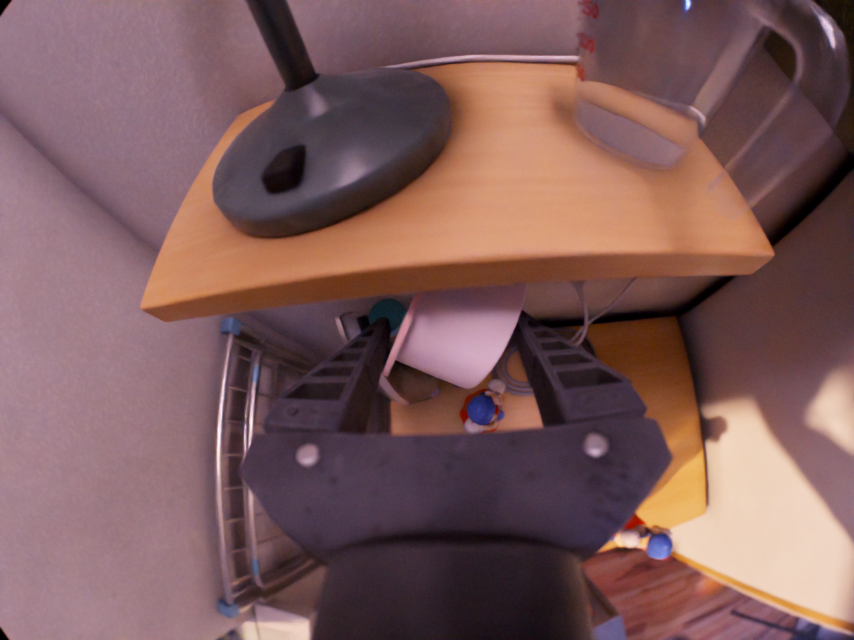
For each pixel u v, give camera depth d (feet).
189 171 0.571
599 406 0.248
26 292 0.298
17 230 0.242
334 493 0.174
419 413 1.595
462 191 0.275
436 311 0.415
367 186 0.252
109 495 0.485
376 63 0.426
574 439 0.197
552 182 0.269
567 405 0.258
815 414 0.537
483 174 0.281
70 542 0.264
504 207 0.262
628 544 0.784
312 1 0.284
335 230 0.274
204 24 0.253
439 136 0.276
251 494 1.120
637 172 0.268
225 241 0.296
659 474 0.166
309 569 1.308
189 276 0.286
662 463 0.170
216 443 1.050
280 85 0.432
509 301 0.424
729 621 1.740
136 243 0.741
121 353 0.672
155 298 0.284
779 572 0.436
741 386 1.052
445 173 0.287
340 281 0.269
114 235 0.632
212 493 0.988
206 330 1.149
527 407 1.539
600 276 0.275
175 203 0.659
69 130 0.273
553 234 0.245
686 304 1.598
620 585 2.719
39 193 0.295
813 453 0.503
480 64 0.401
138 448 0.672
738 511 0.884
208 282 0.276
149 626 0.358
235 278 0.271
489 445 0.203
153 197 0.608
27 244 0.286
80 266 0.499
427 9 0.328
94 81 0.220
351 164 0.244
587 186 0.264
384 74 0.301
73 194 0.427
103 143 0.370
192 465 0.922
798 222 0.668
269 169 0.225
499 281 0.283
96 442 0.500
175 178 0.575
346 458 0.201
